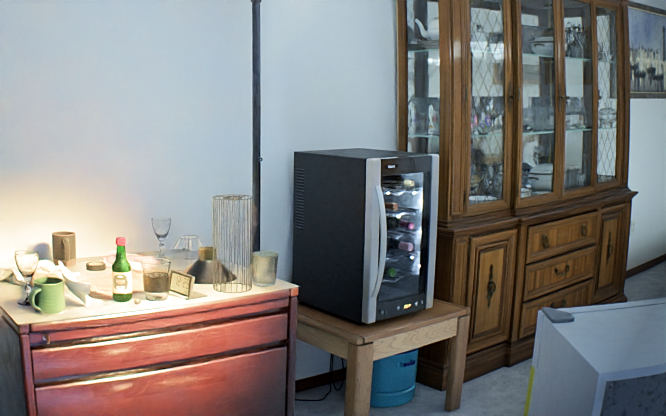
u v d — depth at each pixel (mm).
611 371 1144
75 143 2755
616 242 3989
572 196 3719
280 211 3222
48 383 1937
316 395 3235
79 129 2763
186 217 2993
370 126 3471
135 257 2615
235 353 2242
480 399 3031
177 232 2974
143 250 2900
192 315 2139
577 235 3691
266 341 2272
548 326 1498
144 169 2899
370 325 2802
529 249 3427
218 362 2186
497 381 3226
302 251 3110
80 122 2764
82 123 2768
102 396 1995
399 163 2806
